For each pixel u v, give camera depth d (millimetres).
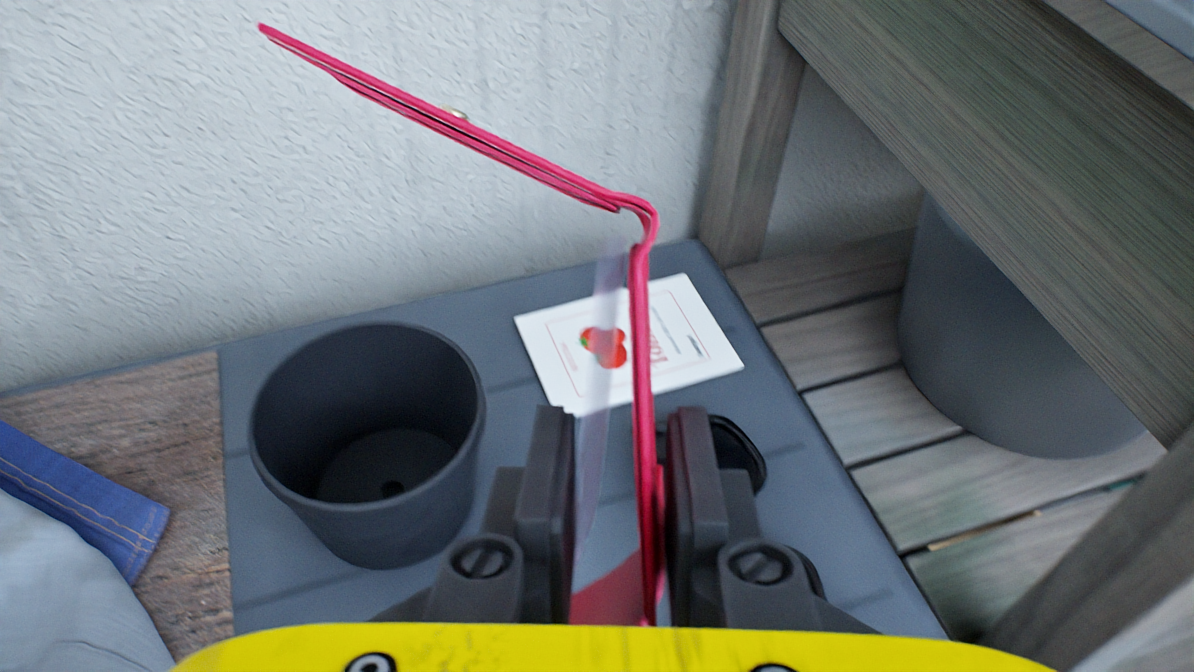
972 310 520
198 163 564
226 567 405
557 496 134
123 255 598
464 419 416
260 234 622
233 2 496
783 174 755
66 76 496
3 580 384
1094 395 507
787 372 630
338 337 403
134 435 453
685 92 652
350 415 435
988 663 83
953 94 399
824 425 597
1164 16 267
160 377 479
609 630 87
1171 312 315
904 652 84
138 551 403
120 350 660
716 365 487
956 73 394
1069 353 486
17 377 647
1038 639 418
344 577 403
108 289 615
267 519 422
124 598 372
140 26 489
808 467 448
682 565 129
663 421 466
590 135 653
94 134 527
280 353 493
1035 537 542
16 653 367
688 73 639
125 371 482
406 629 88
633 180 702
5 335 615
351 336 406
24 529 393
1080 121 334
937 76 407
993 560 531
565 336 500
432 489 348
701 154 705
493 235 697
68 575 381
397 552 387
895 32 429
